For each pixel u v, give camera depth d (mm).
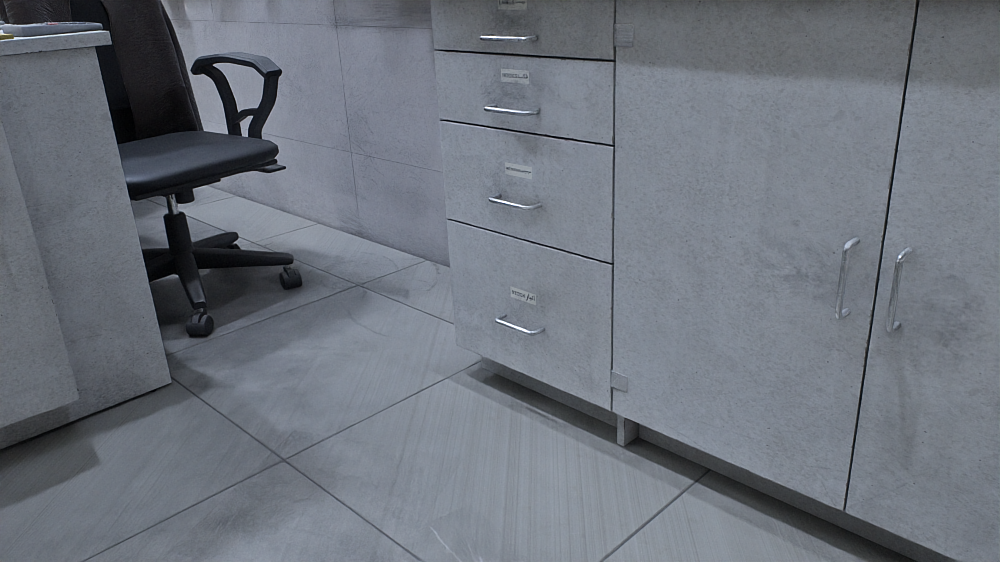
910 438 1039
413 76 2203
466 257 1587
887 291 1003
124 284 1622
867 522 1188
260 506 1336
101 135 1524
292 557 1218
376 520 1291
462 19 1396
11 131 1415
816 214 1039
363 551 1223
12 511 1357
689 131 1138
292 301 2160
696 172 1150
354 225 2648
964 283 935
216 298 2205
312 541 1250
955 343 963
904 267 979
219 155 1982
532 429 1519
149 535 1282
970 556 1029
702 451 1377
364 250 2523
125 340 1651
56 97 1453
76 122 1487
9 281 1392
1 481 1440
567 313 1428
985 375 949
